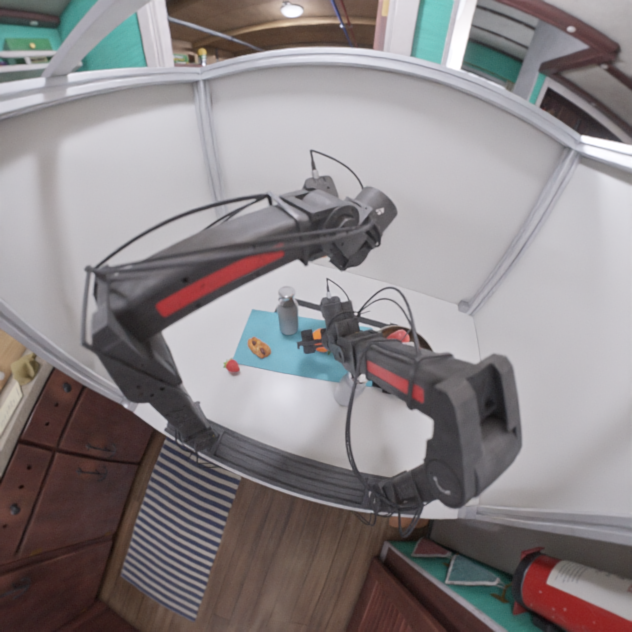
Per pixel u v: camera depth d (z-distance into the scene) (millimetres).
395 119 375
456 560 354
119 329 118
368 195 246
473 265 619
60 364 274
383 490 292
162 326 155
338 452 474
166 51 275
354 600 523
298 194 204
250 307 733
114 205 349
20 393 282
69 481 398
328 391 570
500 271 549
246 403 541
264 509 872
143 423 909
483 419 144
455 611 176
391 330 653
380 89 321
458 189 456
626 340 118
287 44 845
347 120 417
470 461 106
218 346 639
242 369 599
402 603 312
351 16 422
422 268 719
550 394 283
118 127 249
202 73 320
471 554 410
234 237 161
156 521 723
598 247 180
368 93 339
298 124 457
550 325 330
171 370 176
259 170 608
